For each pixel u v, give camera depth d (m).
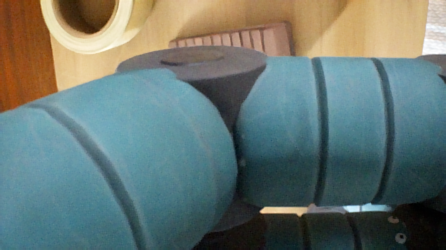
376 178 0.060
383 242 0.075
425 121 0.057
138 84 0.053
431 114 0.057
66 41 0.341
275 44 0.292
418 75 0.060
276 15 0.313
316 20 0.304
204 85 0.058
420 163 0.057
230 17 0.325
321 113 0.060
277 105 0.060
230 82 0.059
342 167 0.059
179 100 0.055
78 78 0.394
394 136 0.057
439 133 0.056
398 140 0.057
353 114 0.058
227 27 0.329
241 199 0.067
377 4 0.284
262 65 0.063
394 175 0.059
